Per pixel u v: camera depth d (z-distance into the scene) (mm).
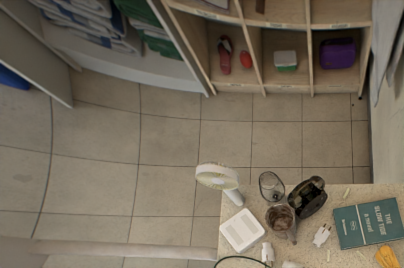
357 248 774
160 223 1571
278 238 782
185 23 1513
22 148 1657
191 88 1752
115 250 904
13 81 1688
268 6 1397
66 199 1600
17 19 1623
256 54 1568
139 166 1653
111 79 1769
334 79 1692
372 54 1616
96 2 1533
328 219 796
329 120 1732
